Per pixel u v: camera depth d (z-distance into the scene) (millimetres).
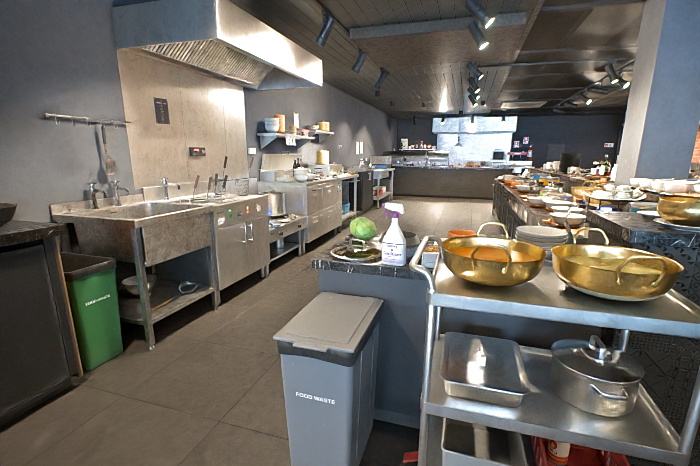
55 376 1812
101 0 2494
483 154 12310
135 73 2791
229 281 3021
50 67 2225
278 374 2070
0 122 2006
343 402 1227
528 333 1420
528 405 1081
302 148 5712
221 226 2864
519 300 985
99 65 2518
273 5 3071
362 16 3304
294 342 1210
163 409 1777
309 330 1268
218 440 1588
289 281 3580
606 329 1409
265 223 3503
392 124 12138
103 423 1679
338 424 1258
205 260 2886
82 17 2382
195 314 2830
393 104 8579
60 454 1502
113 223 2146
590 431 979
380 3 3015
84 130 2455
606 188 2327
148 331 2278
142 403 1817
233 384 1976
